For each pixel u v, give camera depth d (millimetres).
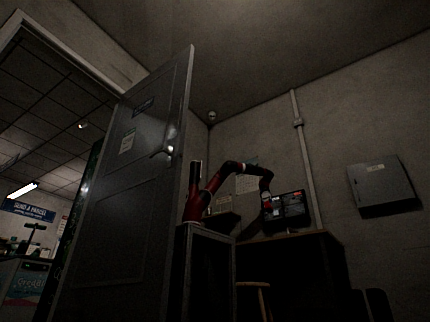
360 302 1335
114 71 2421
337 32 2449
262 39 2521
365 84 2532
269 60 2724
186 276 1335
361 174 2077
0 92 3797
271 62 2745
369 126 2313
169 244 1143
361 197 1998
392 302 1681
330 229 2105
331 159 2380
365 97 2467
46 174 5955
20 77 3554
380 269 1795
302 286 2031
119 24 2409
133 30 2458
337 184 2242
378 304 1269
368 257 1867
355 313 1323
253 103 3268
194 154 3148
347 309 1799
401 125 2157
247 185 2804
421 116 2099
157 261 1125
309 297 1968
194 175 1968
